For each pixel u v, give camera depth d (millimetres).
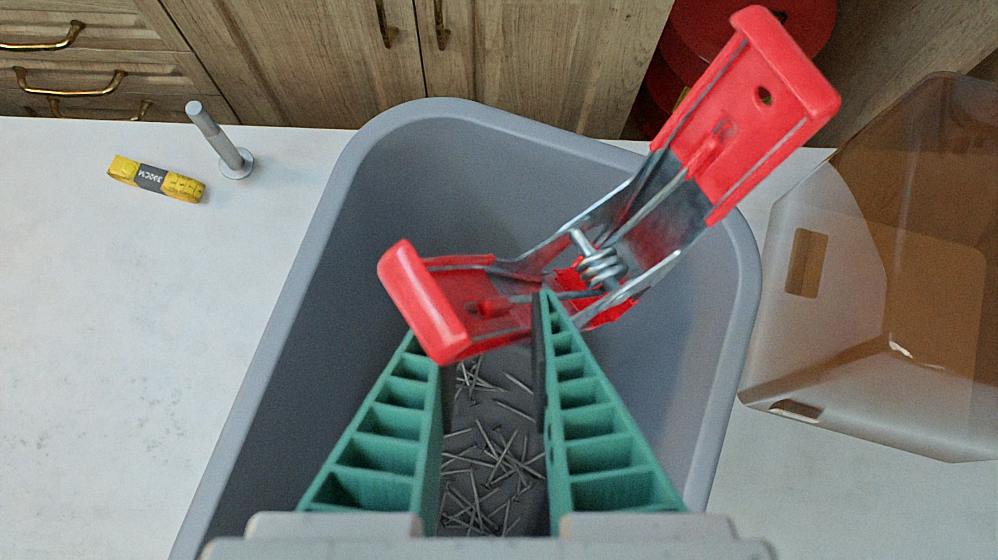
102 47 1132
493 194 451
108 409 730
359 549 99
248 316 754
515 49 1104
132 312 754
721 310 374
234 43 1110
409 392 161
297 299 356
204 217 779
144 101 1286
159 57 1154
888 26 1320
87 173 790
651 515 120
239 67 1175
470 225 508
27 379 736
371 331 490
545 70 1158
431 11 1019
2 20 1073
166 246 771
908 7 1258
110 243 771
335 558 97
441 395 175
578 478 134
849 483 719
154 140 800
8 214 778
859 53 1422
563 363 168
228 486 339
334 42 1101
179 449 721
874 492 717
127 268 765
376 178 402
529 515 706
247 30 1087
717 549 98
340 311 416
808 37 1332
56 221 776
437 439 164
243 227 777
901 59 1274
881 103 1335
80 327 749
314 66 1168
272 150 798
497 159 408
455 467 717
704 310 402
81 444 721
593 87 1203
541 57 1123
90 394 733
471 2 1002
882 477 721
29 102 1311
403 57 1132
